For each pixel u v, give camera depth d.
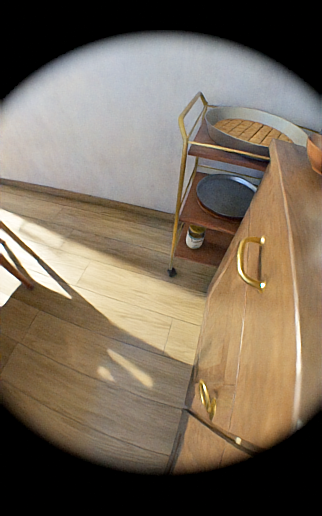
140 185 1.244
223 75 0.675
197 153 0.555
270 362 0.210
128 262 1.197
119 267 1.174
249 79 0.657
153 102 0.835
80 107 0.935
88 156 1.176
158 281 1.128
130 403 0.777
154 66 0.713
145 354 0.900
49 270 1.143
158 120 0.896
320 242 0.220
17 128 1.127
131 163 1.134
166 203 1.297
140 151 1.056
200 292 1.096
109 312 1.012
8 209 1.451
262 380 0.213
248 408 0.220
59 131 1.082
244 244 0.344
